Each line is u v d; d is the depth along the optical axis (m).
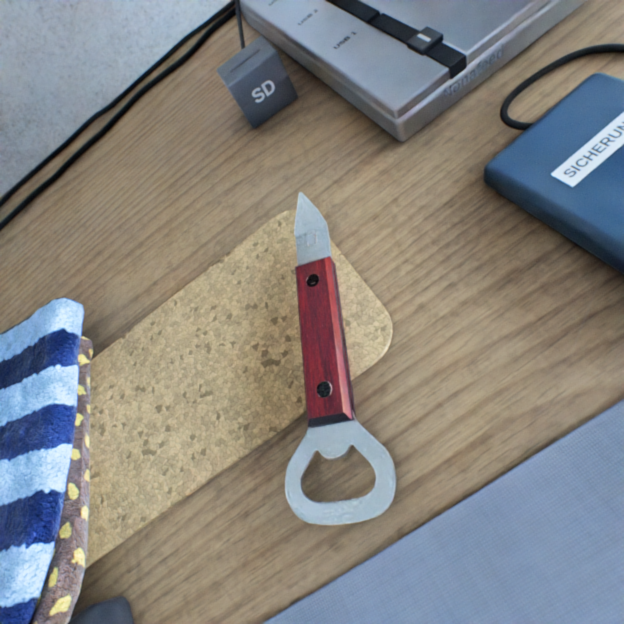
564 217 0.170
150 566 0.196
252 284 0.239
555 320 0.168
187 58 0.392
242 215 0.270
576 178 0.172
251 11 0.328
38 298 0.329
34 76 0.425
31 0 0.382
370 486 0.171
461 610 0.139
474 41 0.210
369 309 0.202
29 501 0.196
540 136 0.188
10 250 0.381
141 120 0.381
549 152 0.183
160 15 0.440
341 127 0.267
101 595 0.200
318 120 0.279
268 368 0.211
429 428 0.171
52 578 0.186
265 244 0.247
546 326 0.169
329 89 0.289
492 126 0.220
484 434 0.162
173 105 0.368
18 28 0.392
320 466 0.183
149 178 0.334
